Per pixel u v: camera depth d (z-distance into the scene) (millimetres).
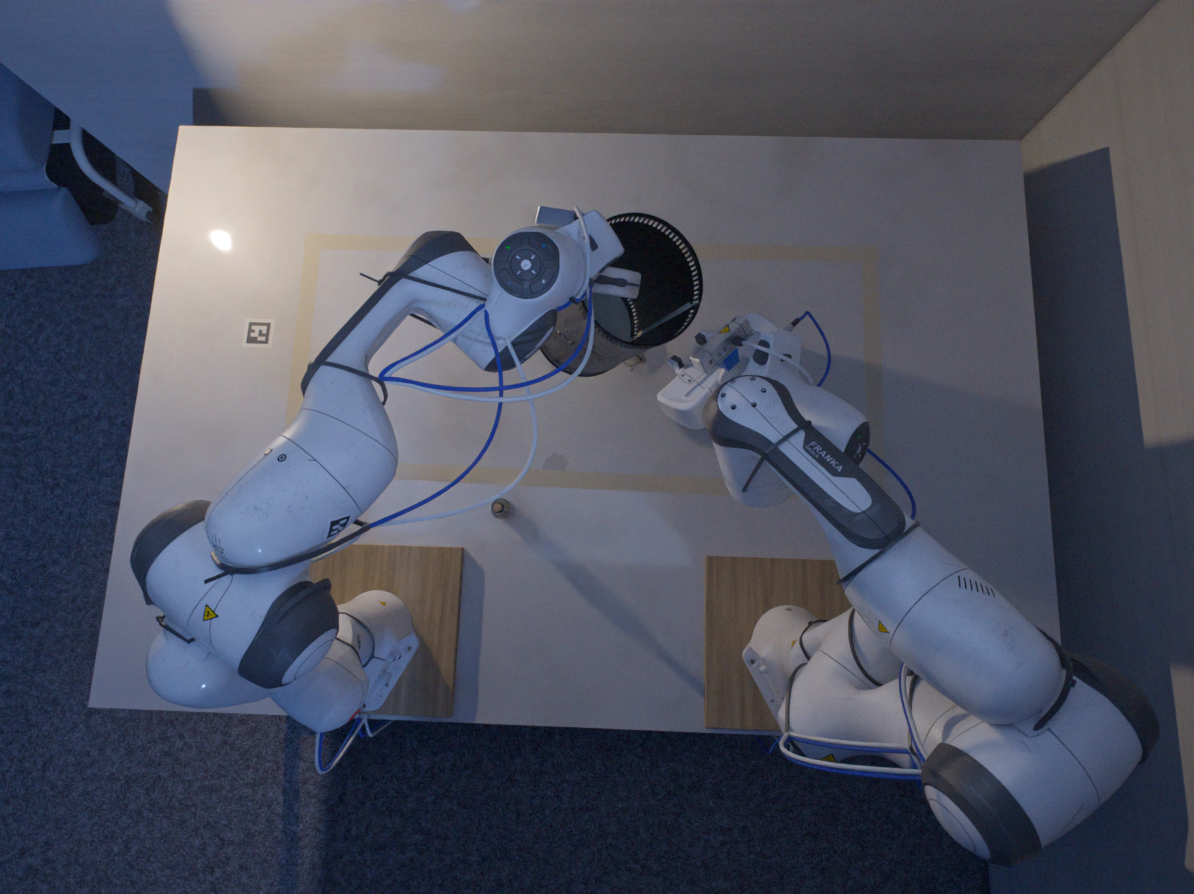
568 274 693
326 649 651
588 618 1277
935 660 572
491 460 1333
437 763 1956
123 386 2175
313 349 1381
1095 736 552
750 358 904
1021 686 532
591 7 1371
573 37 1452
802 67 1528
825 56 1493
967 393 1337
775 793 1923
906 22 1393
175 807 1951
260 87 1631
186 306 1403
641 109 1684
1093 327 1496
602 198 1426
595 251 797
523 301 677
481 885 1898
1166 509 1289
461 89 1624
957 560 614
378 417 642
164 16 1417
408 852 1917
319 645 635
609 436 1337
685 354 1363
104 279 2240
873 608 619
